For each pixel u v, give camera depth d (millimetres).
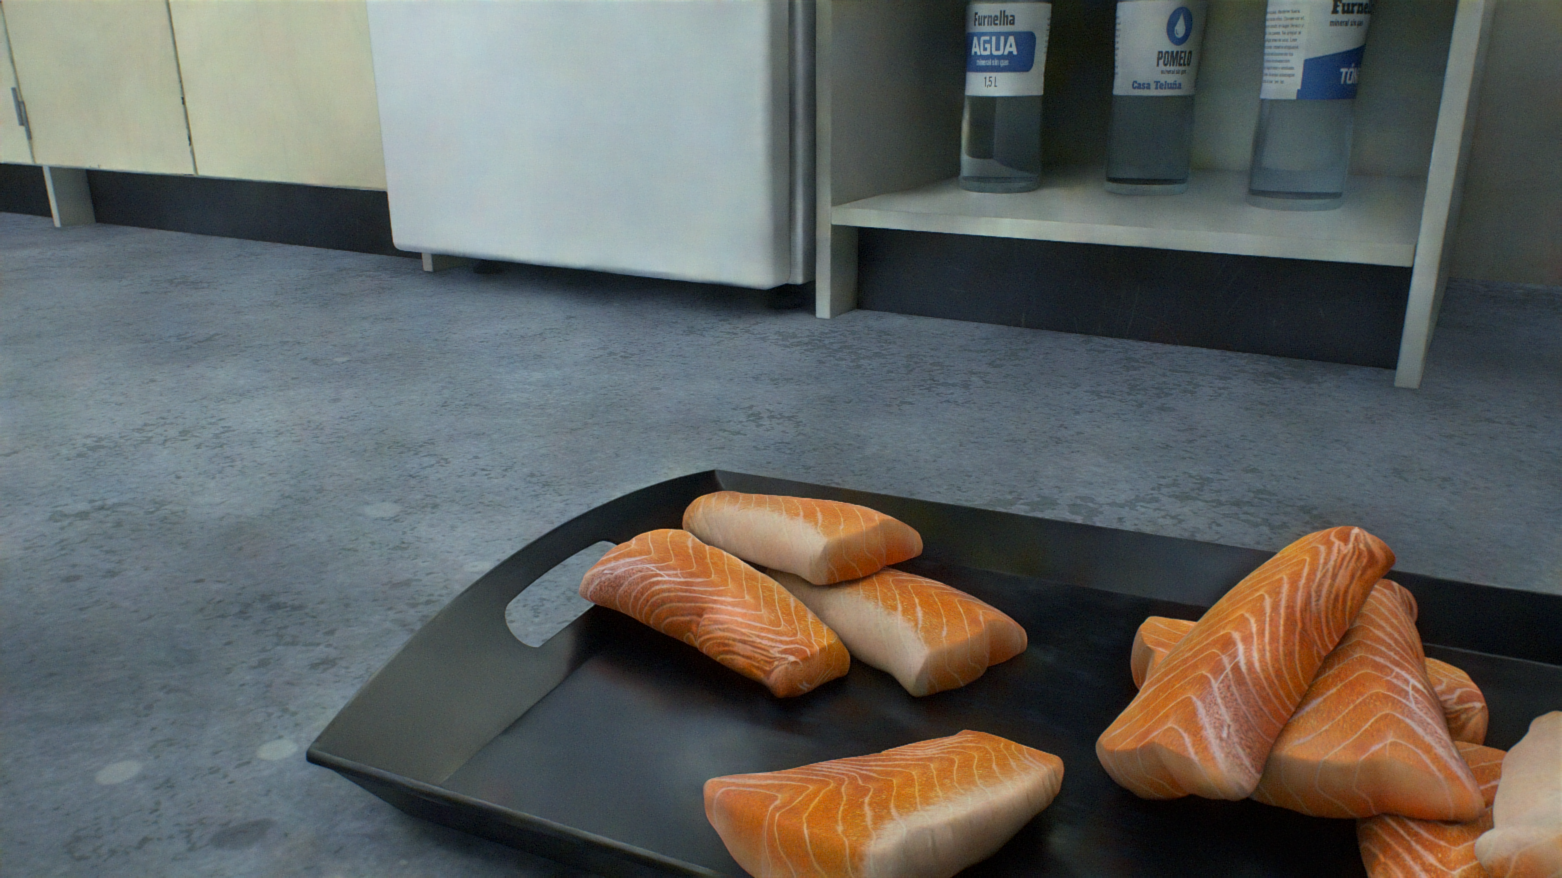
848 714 490
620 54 1175
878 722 484
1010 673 521
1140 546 598
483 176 1318
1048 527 617
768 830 342
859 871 321
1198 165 1519
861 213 1168
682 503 656
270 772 461
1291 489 742
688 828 419
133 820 433
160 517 717
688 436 857
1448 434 843
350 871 405
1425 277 926
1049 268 1145
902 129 1299
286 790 450
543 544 563
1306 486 747
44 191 2049
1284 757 391
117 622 584
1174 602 586
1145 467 784
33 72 1827
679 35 1133
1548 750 375
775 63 1106
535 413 915
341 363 1069
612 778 449
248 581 628
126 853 415
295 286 1427
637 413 912
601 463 803
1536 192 1338
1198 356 1061
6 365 1075
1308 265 1023
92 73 1747
